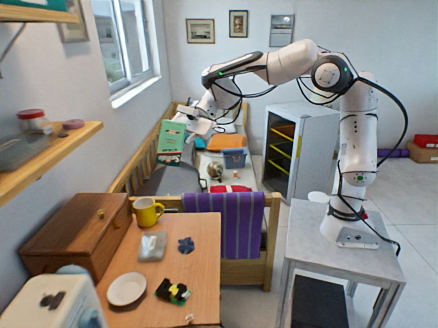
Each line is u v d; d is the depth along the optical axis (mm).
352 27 2709
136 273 782
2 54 658
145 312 696
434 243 1948
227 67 887
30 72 806
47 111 882
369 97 756
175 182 1618
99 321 455
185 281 784
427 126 3261
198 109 1018
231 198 1240
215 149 2307
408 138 3330
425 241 1966
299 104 2360
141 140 1887
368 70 2918
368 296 1549
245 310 1466
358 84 752
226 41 2732
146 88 1962
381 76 2953
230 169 2058
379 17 2673
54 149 655
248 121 3153
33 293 433
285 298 1030
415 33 2755
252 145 3305
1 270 695
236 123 3160
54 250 719
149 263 845
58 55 944
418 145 3185
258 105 3065
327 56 726
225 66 892
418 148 3138
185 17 2617
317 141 2142
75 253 720
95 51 1218
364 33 2739
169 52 2764
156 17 2345
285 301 1038
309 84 2969
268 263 1459
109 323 669
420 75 2962
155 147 2169
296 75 834
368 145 800
